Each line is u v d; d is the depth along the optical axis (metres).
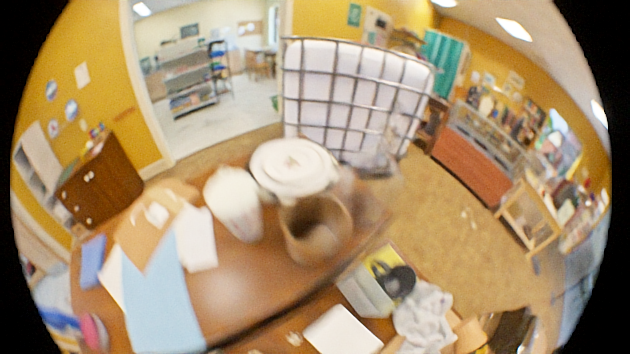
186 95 2.513
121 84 0.725
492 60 1.908
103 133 0.731
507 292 0.724
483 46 1.901
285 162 0.475
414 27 2.277
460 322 0.260
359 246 0.350
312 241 0.345
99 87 0.543
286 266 0.312
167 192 0.393
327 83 1.048
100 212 0.824
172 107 2.221
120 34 0.416
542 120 1.227
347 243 0.354
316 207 0.336
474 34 1.904
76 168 0.493
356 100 1.130
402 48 2.217
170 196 0.386
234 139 2.009
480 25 1.480
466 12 1.365
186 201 0.384
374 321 0.310
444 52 2.403
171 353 0.143
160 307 0.200
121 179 0.933
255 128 2.195
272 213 0.393
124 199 1.019
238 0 2.942
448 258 1.106
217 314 0.227
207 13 2.756
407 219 1.381
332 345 0.220
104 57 0.422
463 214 1.431
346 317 0.259
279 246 0.340
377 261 0.359
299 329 0.297
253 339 0.268
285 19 1.304
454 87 2.658
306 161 0.483
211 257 0.303
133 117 1.001
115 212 0.978
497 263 0.983
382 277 0.324
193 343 0.173
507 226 1.295
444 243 1.208
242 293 0.265
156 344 0.139
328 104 1.153
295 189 0.409
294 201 0.297
